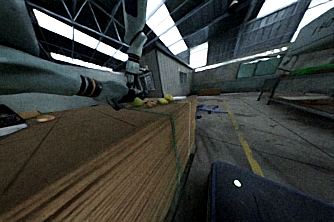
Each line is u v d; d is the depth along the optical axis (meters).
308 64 2.670
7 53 0.068
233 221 0.248
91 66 7.193
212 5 2.628
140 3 0.202
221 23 3.269
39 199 0.060
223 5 2.634
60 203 0.070
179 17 3.016
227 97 3.313
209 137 0.931
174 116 0.257
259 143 0.761
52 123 0.253
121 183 0.118
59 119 0.300
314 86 1.424
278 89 1.676
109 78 0.902
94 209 0.093
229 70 4.115
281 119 1.140
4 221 0.050
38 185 0.064
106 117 0.250
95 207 0.095
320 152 0.609
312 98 1.340
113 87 0.177
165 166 0.251
